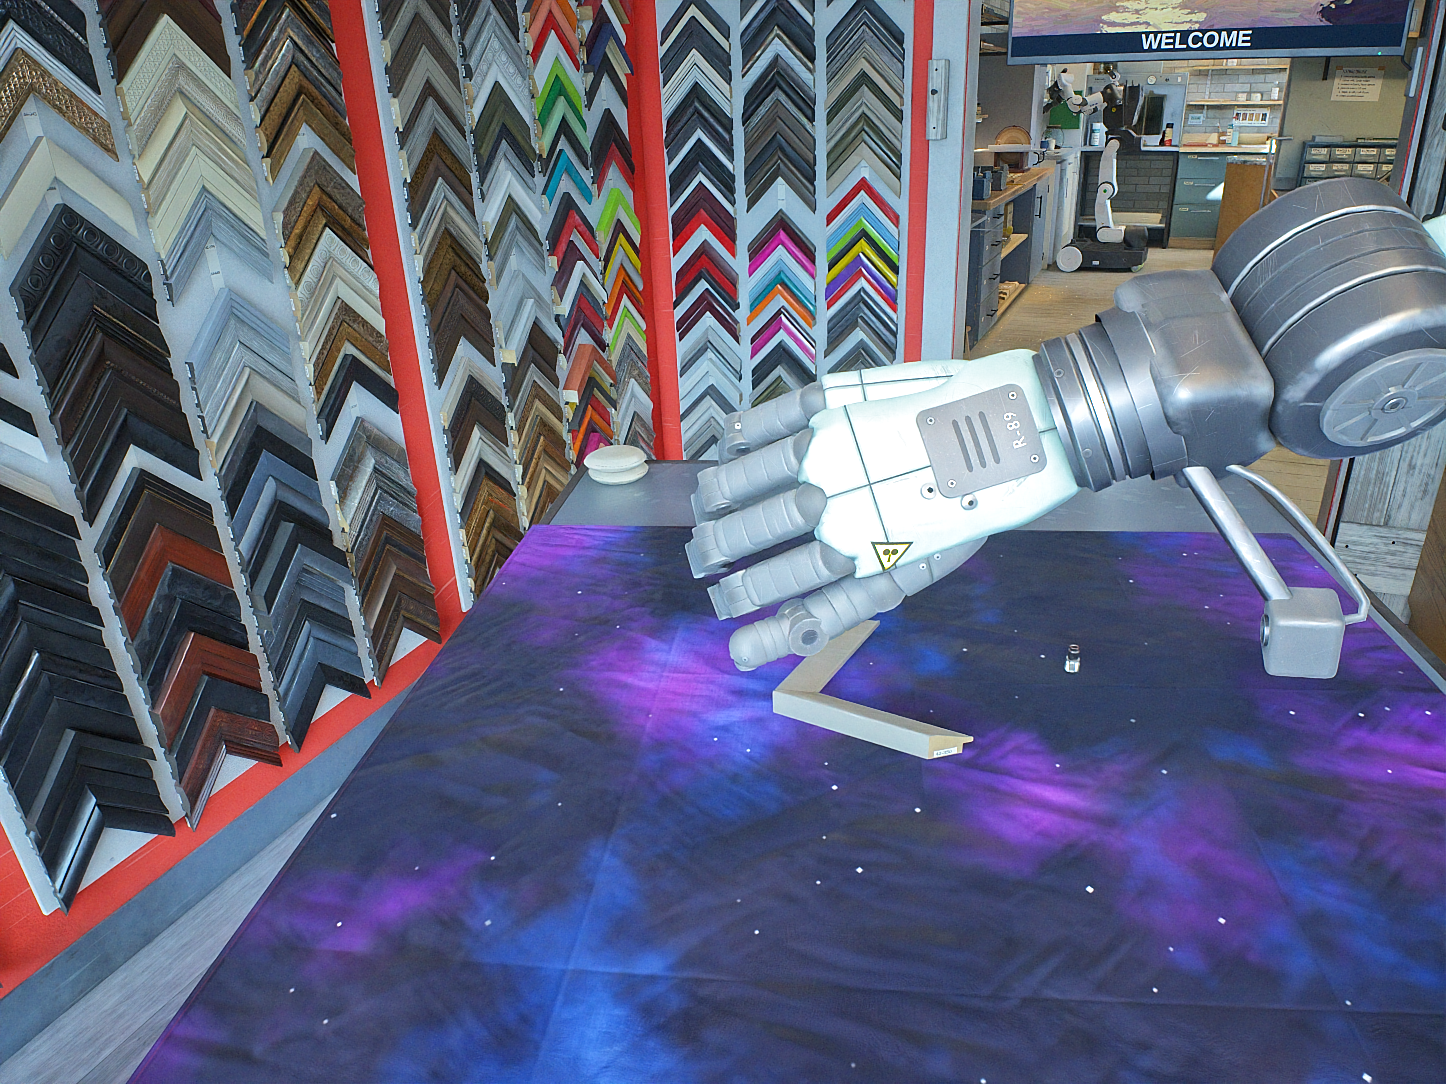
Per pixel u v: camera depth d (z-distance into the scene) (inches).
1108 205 310.04
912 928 26.69
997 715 35.67
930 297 111.92
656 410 132.53
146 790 67.69
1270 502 52.75
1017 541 49.25
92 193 58.33
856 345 117.61
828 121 108.14
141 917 69.55
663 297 126.74
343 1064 23.34
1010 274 274.08
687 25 109.81
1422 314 11.28
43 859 61.28
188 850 72.92
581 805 31.96
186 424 66.58
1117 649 39.48
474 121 89.30
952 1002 24.42
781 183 113.89
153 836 69.43
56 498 59.85
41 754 60.21
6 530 56.23
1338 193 12.57
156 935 70.90
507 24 91.69
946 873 28.54
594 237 110.35
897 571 14.41
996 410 13.74
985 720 35.42
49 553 58.82
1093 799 31.22
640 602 44.79
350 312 78.80
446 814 31.76
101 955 66.89
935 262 110.11
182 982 67.14
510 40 92.14
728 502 15.06
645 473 59.55
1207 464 13.50
